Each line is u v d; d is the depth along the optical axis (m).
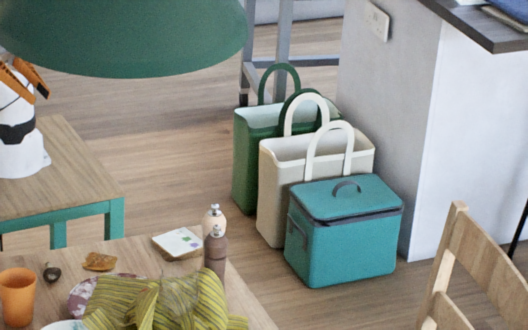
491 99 3.931
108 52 1.553
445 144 3.941
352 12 4.231
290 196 3.965
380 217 3.907
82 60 1.554
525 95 3.981
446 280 2.783
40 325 2.442
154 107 5.001
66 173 3.081
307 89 4.127
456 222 2.707
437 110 3.862
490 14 3.622
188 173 4.546
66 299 2.524
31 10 1.592
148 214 4.277
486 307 3.920
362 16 4.168
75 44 1.557
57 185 3.026
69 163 3.126
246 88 5.001
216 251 2.448
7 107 2.966
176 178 4.508
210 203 4.369
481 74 3.866
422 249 4.116
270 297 3.890
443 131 3.913
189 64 1.585
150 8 1.569
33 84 2.402
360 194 3.952
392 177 4.132
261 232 4.192
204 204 4.360
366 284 3.989
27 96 2.358
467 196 4.086
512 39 3.476
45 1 1.583
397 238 3.997
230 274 2.643
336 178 4.043
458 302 3.934
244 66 4.918
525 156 4.107
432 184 3.999
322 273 3.922
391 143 4.105
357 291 3.950
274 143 4.125
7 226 2.912
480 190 4.097
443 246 2.747
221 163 4.629
